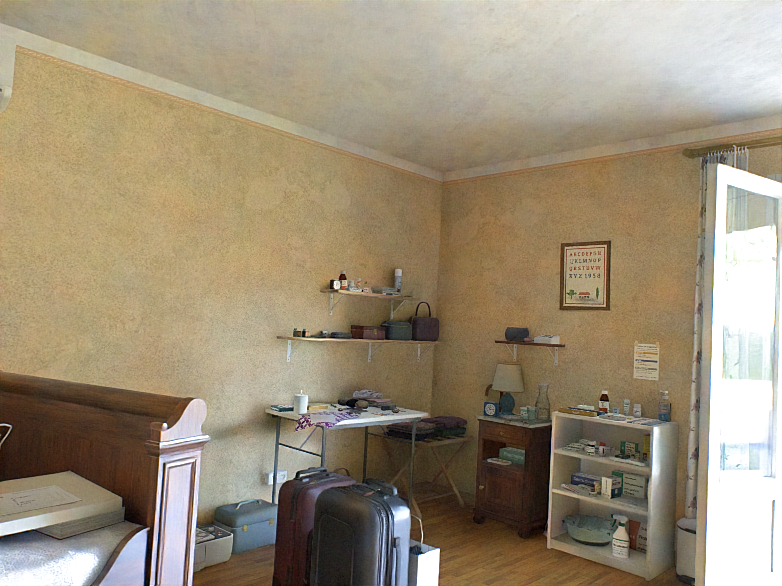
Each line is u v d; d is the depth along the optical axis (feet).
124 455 6.934
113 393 7.029
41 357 9.422
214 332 11.501
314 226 13.172
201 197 11.302
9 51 8.530
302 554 8.950
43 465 7.614
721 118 11.215
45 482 6.859
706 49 8.621
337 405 13.324
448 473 14.929
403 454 15.175
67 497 6.356
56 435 7.534
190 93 11.134
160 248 10.753
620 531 11.236
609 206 12.941
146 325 10.582
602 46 8.703
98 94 10.003
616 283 12.711
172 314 10.915
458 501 14.548
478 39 8.701
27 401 7.775
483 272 15.068
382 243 14.628
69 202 9.697
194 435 6.518
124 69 10.293
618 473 12.026
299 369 12.905
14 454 7.912
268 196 12.339
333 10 8.119
